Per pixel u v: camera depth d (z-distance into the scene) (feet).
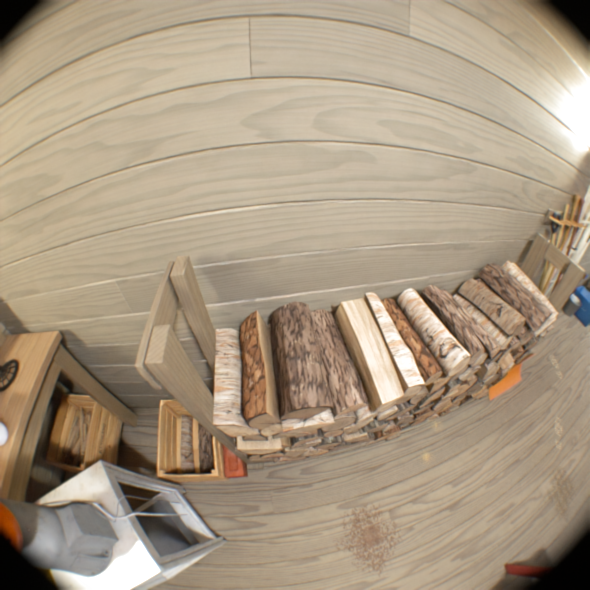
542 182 2.287
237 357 2.551
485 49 1.148
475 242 2.847
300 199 2.112
